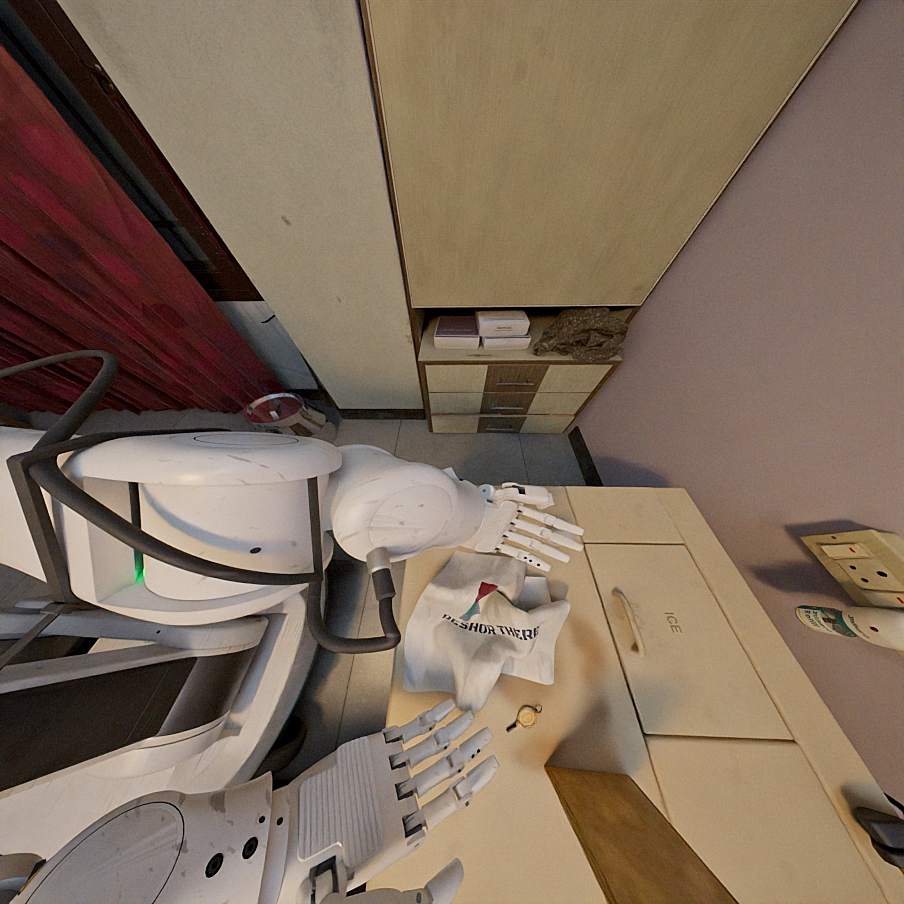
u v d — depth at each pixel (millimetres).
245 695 498
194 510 96
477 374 919
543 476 1130
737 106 444
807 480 421
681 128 467
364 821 193
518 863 248
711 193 545
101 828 153
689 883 181
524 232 615
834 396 393
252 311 992
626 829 218
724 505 550
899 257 337
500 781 279
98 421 1414
